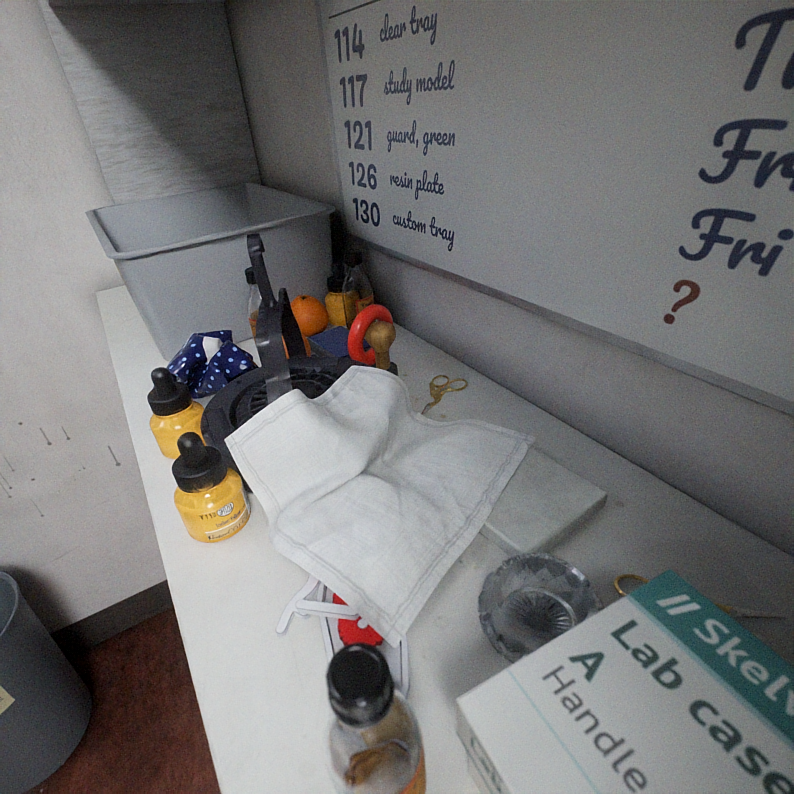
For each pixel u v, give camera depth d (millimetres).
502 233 415
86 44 734
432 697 258
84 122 774
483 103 383
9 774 946
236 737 250
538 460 383
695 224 280
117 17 738
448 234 480
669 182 284
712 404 323
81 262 875
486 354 519
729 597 290
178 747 1046
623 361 372
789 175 235
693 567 309
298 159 763
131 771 1015
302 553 305
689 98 260
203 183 899
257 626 301
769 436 299
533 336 448
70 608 1188
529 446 397
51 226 829
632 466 390
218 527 353
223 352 508
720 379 299
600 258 341
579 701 187
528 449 393
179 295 579
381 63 476
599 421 415
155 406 425
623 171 305
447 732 243
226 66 836
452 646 280
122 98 784
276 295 646
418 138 468
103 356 966
